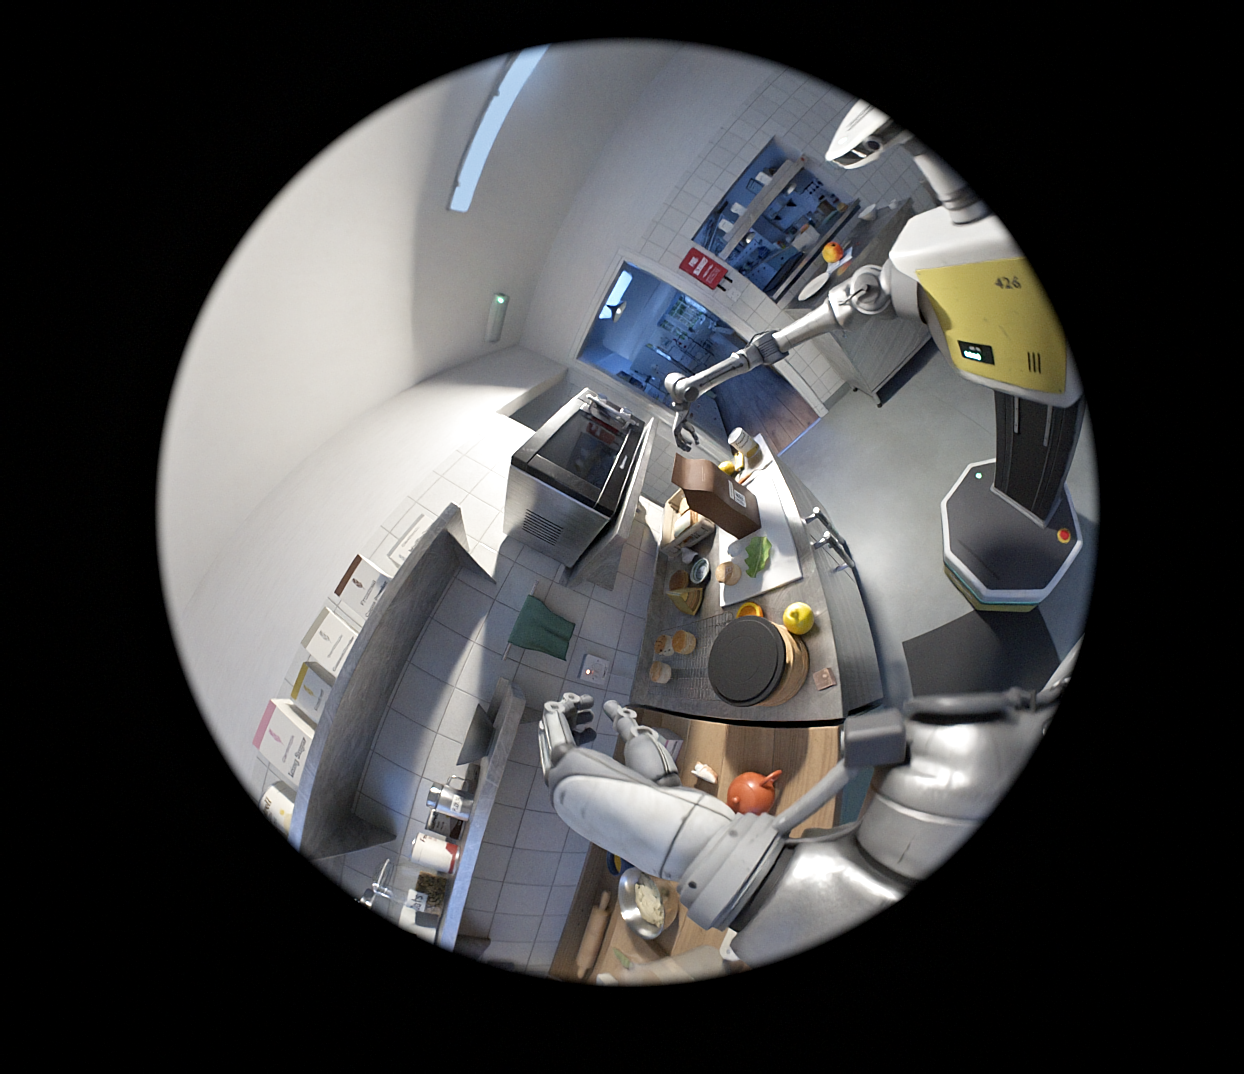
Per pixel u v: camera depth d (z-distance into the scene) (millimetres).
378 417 661
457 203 279
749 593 530
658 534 1141
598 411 737
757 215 602
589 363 1723
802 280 831
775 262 2004
